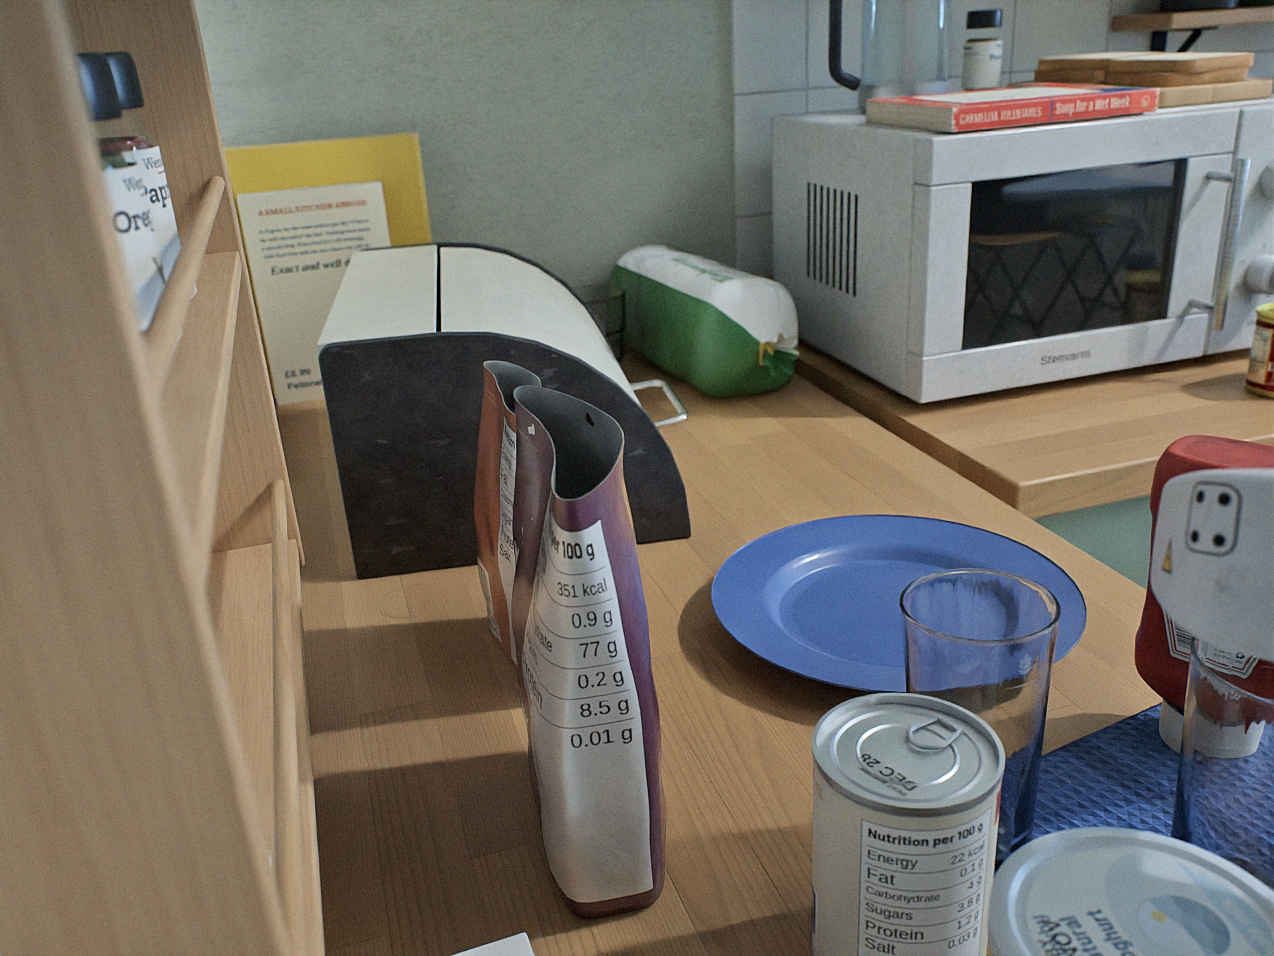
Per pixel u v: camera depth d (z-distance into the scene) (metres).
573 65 1.290
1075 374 1.126
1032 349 1.098
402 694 0.682
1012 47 1.444
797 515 0.891
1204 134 1.068
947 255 1.030
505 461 0.629
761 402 1.157
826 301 1.238
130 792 0.217
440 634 0.747
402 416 0.786
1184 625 0.316
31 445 0.189
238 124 1.205
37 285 0.180
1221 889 0.351
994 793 0.409
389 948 0.492
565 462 0.554
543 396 0.541
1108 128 1.034
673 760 0.605
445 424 0.794
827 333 1.249
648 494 0.842
